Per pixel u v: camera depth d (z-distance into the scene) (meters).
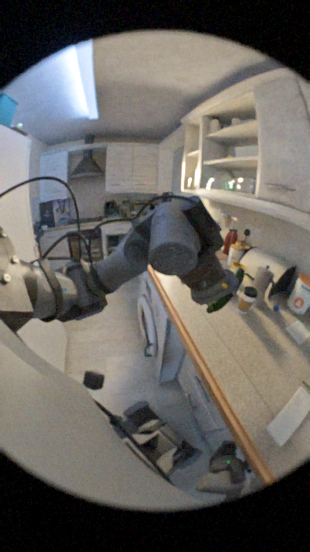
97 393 0.881
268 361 0.343
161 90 0.626
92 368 1.082
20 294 0.099
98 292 0.313
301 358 0.313
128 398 0.890
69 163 1.677
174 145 1.653
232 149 0.883
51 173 1.544
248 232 0.957
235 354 0.388
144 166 1.954
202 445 0.523
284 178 0.391
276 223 0.734
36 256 0.875
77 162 1.828
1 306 0.068
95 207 2.311
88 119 1.027
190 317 0.537
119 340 1.407
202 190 1.018
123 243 0.268
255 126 0.447
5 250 0.098
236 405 0.242
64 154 1.472
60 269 0.288
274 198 0.473
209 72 0.311
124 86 0.537
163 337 0.686
